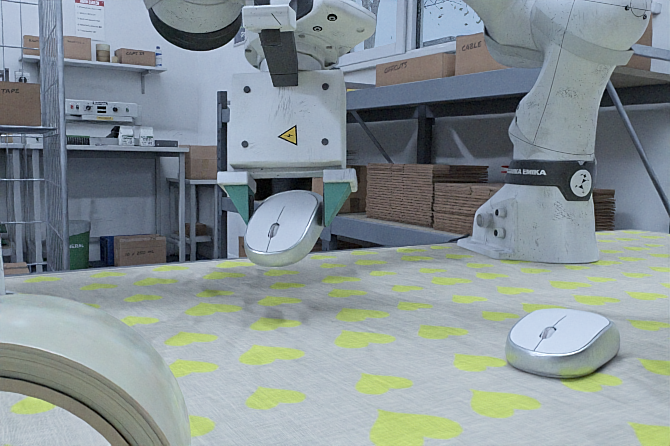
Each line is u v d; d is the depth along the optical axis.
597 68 0.811
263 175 0.558
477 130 2.512
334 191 0.538
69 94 4.699
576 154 0.846
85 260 4.383
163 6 0.610
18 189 3.993
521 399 0.363
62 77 2.191
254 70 4.267
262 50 0.558
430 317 0.547
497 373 0.407
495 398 0.364
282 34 0.504
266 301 0.595
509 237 0.889
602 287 0.693
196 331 0.490
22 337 0.143
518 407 0.351
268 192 3.283
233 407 0.344
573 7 0.789
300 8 0.523
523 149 0.875
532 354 0.402
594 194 1.794
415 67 2.134
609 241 1.097
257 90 0.554
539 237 0.856
